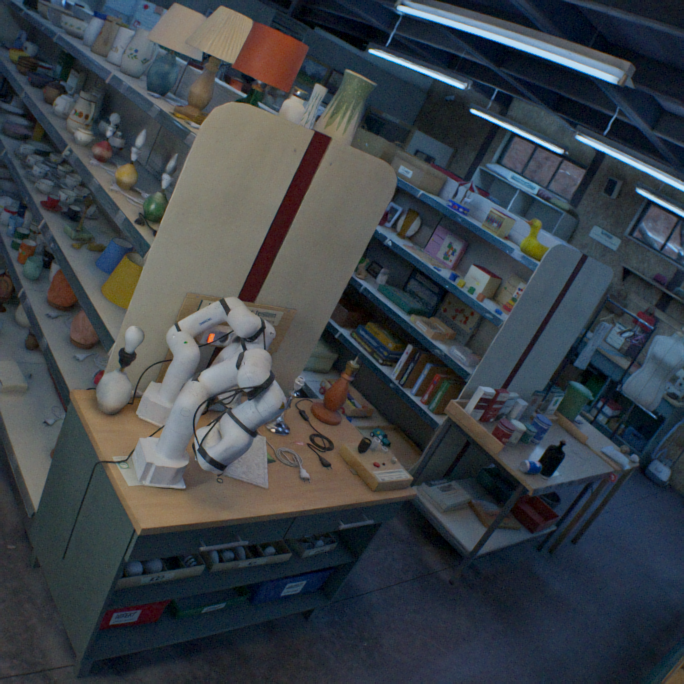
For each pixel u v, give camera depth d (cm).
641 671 325.7
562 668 301.6
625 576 423.2
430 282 413.1
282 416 229.2
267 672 226.7
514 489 415.4
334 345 477.0
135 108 293.6
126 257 226.7
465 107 913.1
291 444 225.9
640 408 698.4
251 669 224.7
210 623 219.2
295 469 212.7
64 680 184.6
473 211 399.2
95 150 248.7
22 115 392.7
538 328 361.3
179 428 168.1
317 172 207.9
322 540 246.4
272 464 209.0
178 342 194.2
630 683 311.5
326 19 928.6
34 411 269.2
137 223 203.4
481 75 719.7
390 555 329.9
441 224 416.5
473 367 362.3
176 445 170.3
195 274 202.8
